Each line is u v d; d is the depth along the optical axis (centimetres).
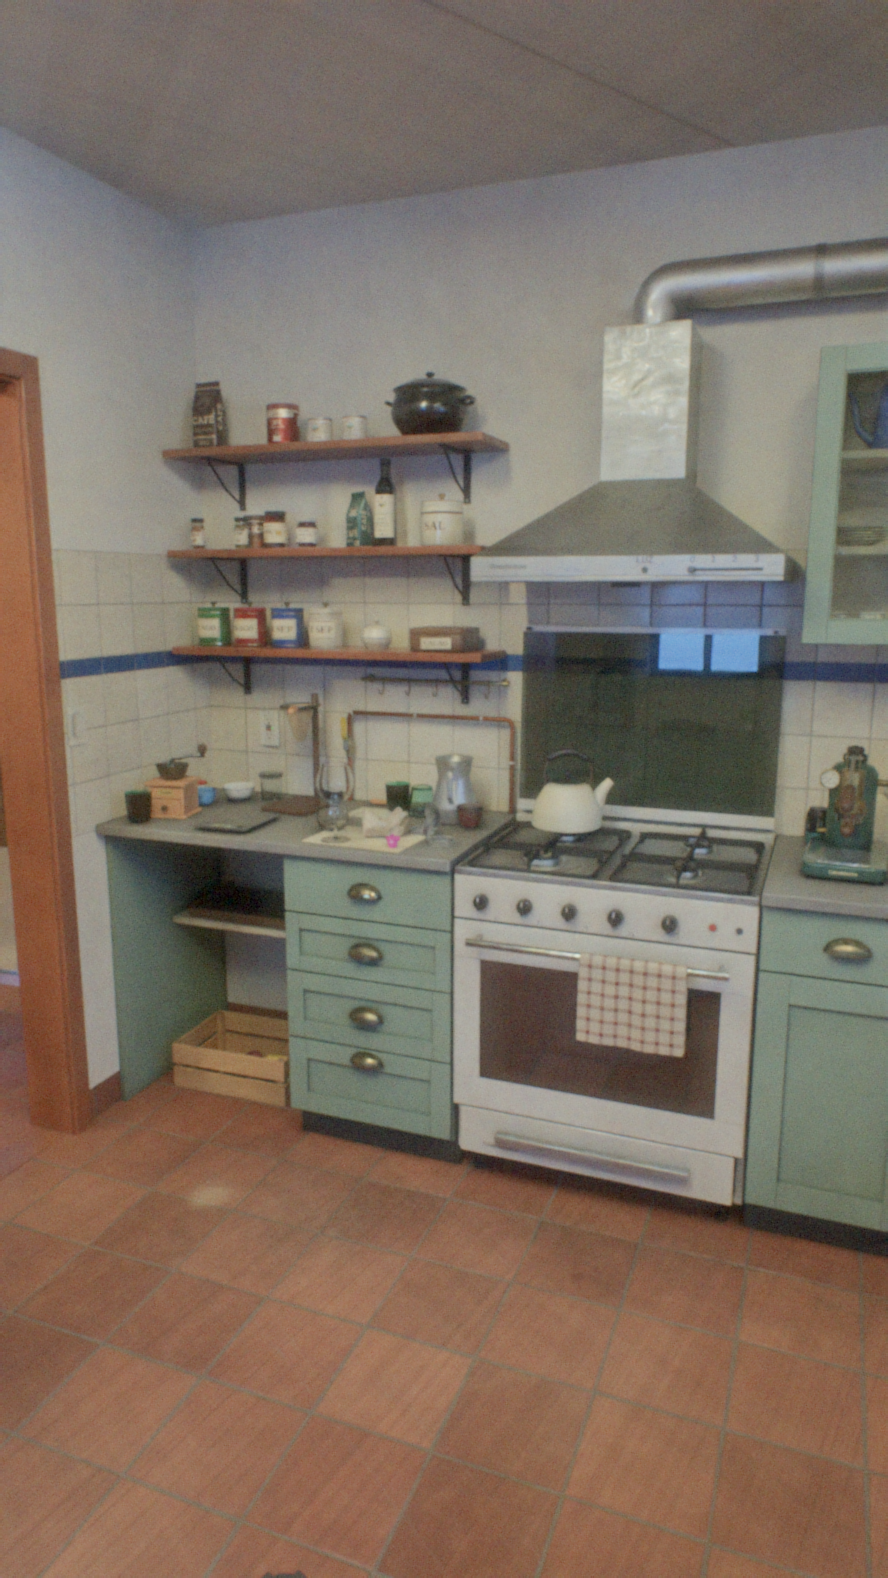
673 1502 178.0
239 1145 291.9
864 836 252.8
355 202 297.7
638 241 273.0
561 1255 243.8
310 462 319.2
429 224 292.6
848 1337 217.2
